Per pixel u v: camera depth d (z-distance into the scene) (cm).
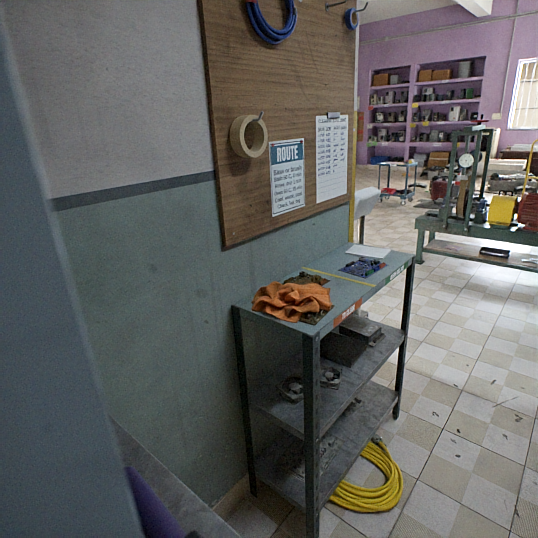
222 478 121.4
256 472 127.7
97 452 13.7
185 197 87.1
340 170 135.7
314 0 105.5
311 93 113.3
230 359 112.0
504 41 686.9
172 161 82.3
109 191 72.7
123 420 86.4
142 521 40.7
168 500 46.0
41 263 10.9
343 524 122.8
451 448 148.6
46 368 11.7
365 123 912.8
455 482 134.8
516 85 704.0
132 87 71.9
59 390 12.1
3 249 10.1
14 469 11.5
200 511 44.5
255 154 93.6
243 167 97.5
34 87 59.5
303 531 121.4
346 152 136.4
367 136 920.7
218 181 92.6
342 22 118.1
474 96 773.4
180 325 94.0
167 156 81.1
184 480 107.2
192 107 83.4
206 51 81.6
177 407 99.0
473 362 199.1
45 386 11.8
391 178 791.0
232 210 97.6
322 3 108.5
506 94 710.7
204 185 90.7
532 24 653.5
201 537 38.2
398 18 790.3
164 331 90.4
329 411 110.3
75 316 12.0
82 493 13.6
